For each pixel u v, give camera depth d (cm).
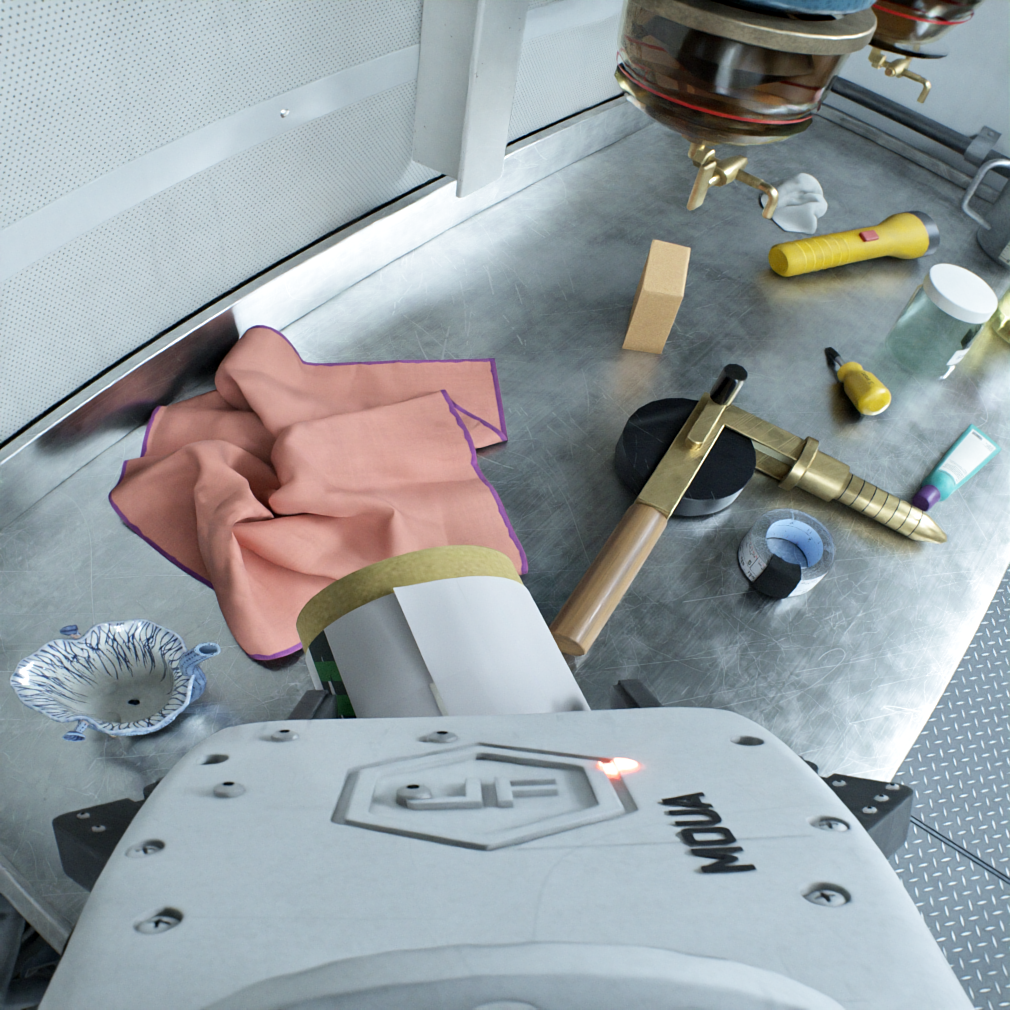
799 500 59.9
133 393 55.3
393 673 21.3
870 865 8.5
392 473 56.7
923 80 70.2
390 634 21.8
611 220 76.4
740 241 76.9
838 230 80.5
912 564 57.8
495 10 48.3
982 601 56.5
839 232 74.7
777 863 8.6
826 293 73.9
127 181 45.0
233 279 60.4
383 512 51.9
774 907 7.6
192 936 7.2
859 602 55.6
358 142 59.8
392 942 7.1
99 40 36.5
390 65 55.1
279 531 51.1
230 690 48.2
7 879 38.0
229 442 56.9
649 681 51.1
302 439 54.6
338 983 5.2
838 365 68.5
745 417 59.3
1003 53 81.0
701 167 50.1
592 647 52.1
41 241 42.9
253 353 58.1
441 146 62.8
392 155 64.2
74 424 52.2
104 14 35.7
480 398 62.2
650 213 77.8
